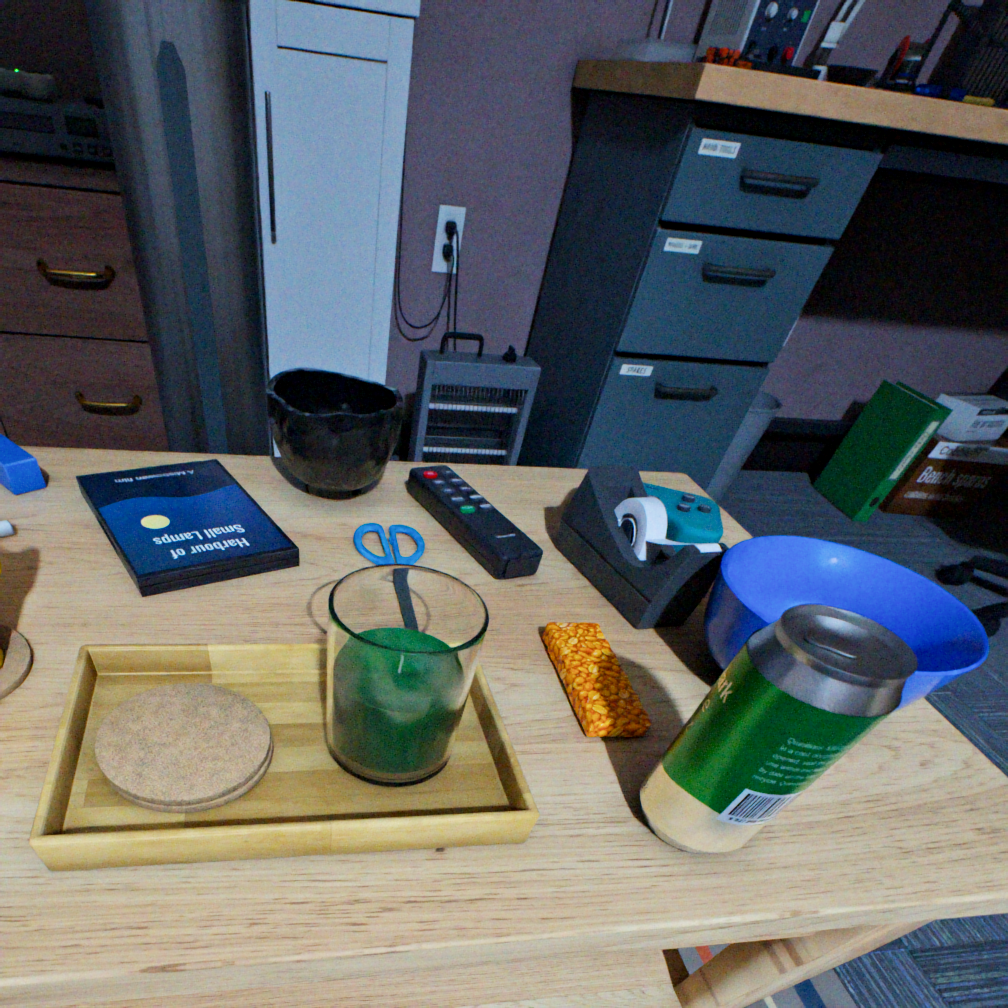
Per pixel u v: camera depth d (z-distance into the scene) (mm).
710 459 1390
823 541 406
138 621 397
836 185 1022
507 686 389
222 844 272
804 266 1110
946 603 374
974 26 1015
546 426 1494
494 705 336
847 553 405
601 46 1197
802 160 991
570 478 611
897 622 399
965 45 1195
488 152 1298
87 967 247
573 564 499
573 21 1167
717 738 259
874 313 1647
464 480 584
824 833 332
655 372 1224
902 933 424
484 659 405
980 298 1650
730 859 314
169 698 329
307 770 319
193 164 745
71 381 1209
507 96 1236
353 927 270
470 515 491
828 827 335
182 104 705
